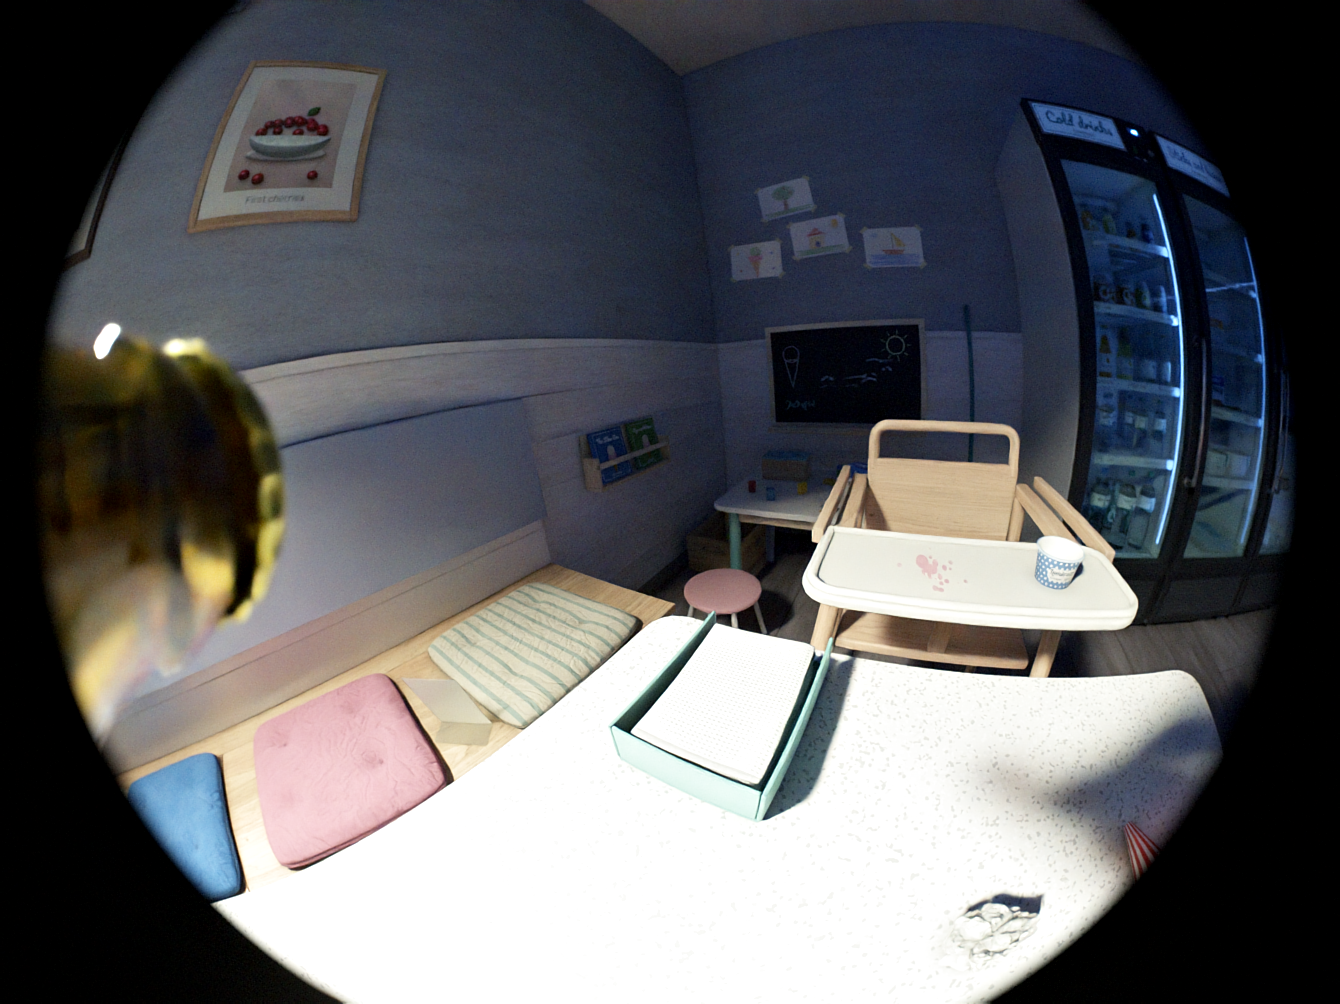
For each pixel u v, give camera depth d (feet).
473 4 1.631
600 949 0.225
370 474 2.133
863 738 0.616
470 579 2.900
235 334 1.274
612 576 4.710
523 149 2.961
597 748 0.697
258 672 1.272
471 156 2.510
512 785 0.577
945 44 2.283
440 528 2.584
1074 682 0.468
